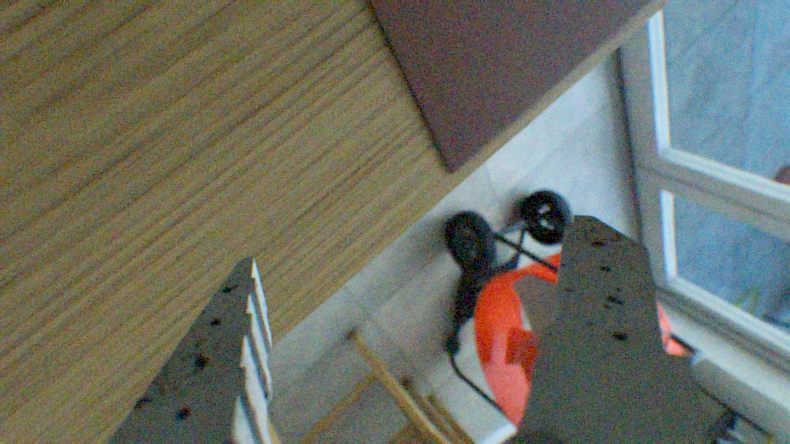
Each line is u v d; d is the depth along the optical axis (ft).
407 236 5.048
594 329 0.245
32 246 0.546
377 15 0.643
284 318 0.786
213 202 0.639
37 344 0.594
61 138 0.517
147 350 0.678
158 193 0.596
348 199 0.754
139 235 0.605
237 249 0.687
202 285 0.682
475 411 7.388
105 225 0.579
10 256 0.538
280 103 0.631
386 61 0.688
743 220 5.793
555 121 5.538
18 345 0.582
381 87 0.702
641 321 0.250
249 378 0.243
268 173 0.664
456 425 6.094
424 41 0.698
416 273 5.361
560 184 6.100
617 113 6.101
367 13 0.643
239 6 0.557
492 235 4.813
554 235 5.476
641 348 0.190
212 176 0.624
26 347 0.588
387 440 6.443
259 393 0.279
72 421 0.662
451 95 0.766
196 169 0.609
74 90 0.505
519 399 5.804
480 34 0.746
